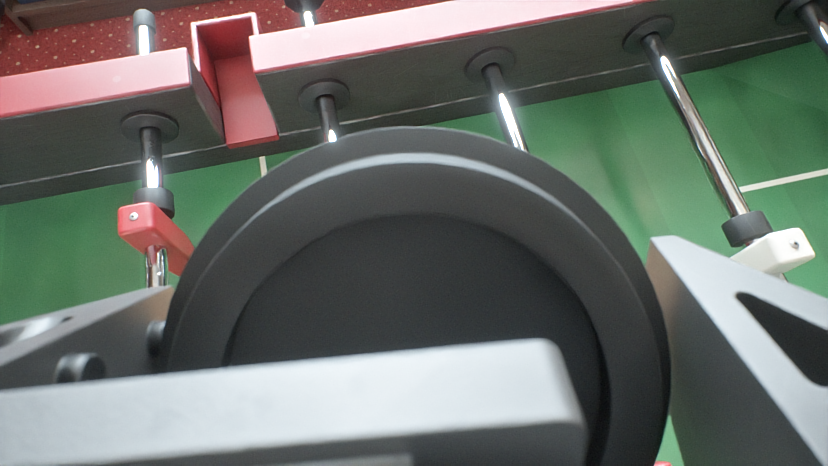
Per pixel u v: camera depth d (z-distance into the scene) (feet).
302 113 1.560
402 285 0.274
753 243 1.272
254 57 1.379
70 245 1.602
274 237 0.247
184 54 1.384
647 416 0.255
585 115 1.765
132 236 1.247
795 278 1.545
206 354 0.253
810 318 0.240
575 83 1.729
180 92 1.375
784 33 1.739
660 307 0.279
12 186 1.580
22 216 1.640
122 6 5.234
